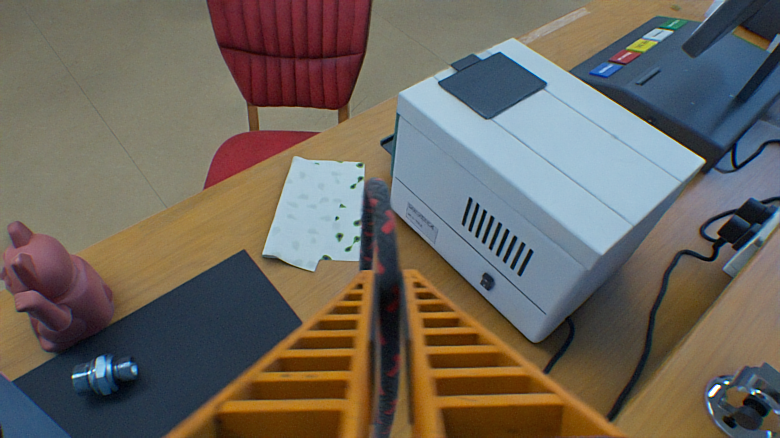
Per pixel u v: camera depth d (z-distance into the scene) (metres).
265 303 0.620
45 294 0.503
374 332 0.122
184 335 0.587
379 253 0.155
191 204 0.709
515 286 0.571
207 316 0.604
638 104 0.845
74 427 0.516
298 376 0.091
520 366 0.093
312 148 0.795
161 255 0.654
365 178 0.764
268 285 0.636
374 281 0.152
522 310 0.585
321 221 0.704
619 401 0.572
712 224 0.758
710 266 0.709
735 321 0.476
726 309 0.484
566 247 0.475
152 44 2.450
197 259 0.654
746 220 0.670
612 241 0.455
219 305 0.614
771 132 0.909
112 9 2.614
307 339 0.110
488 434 0.082
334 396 0.091
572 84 0.599
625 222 0.470
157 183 1.911
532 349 0.611
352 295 0.139
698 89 0.867
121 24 2.536
